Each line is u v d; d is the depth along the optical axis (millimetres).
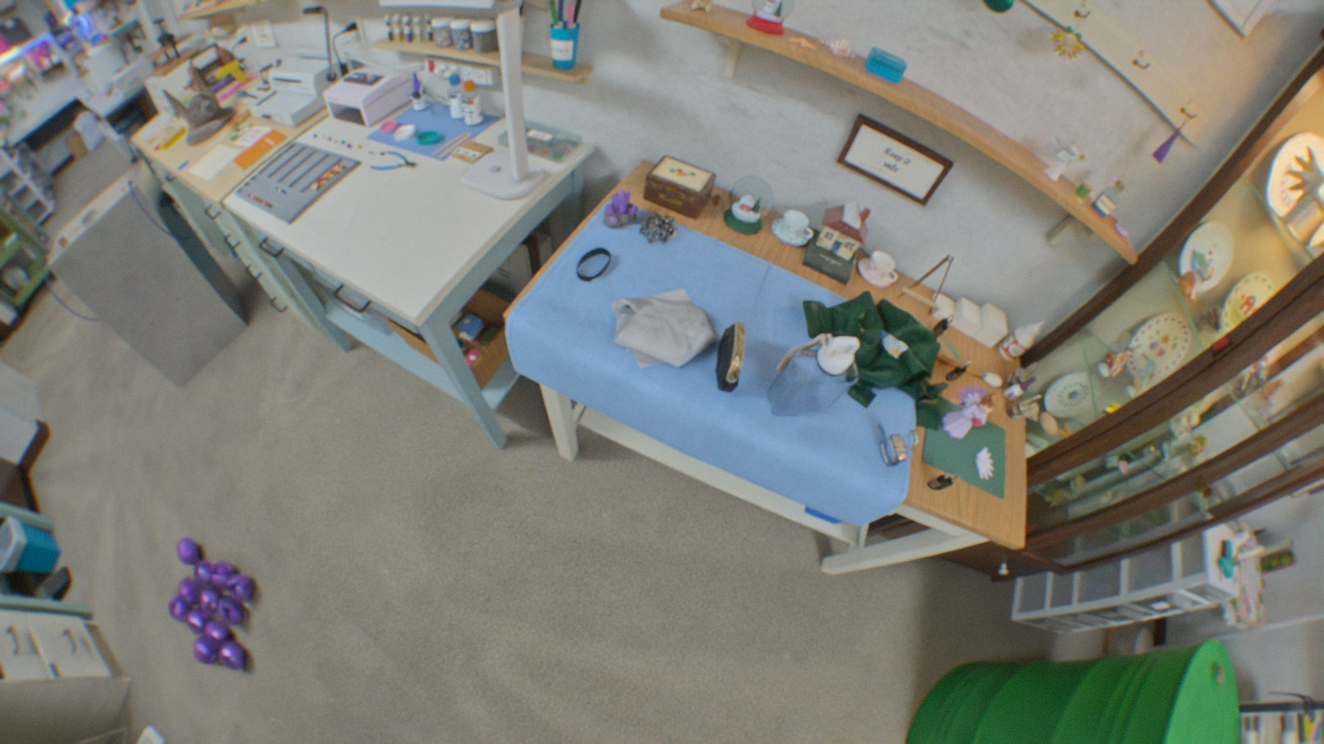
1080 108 469
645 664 1038
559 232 1266
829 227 784
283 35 879
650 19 671
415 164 802
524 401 1377
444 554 1082
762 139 801
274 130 816
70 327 881
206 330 1074
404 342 1165
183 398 1036
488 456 1260
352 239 677
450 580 1049
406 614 966
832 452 627
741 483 1165
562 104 893
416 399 1300
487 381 1148
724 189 935
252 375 1180
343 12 783
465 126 903
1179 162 406
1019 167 514
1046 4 370
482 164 806
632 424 733
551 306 674
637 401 661
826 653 1121
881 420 678
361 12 778
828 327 745
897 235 844
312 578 930
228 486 964
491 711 884
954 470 651
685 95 782
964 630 1198
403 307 626
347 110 895
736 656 1087
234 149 767
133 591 602
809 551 1286
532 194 808
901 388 686
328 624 877
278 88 862
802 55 536
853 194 816
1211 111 303
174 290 868
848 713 1024
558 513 1217
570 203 1052
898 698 1058
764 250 835
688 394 637
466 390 926
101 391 861
